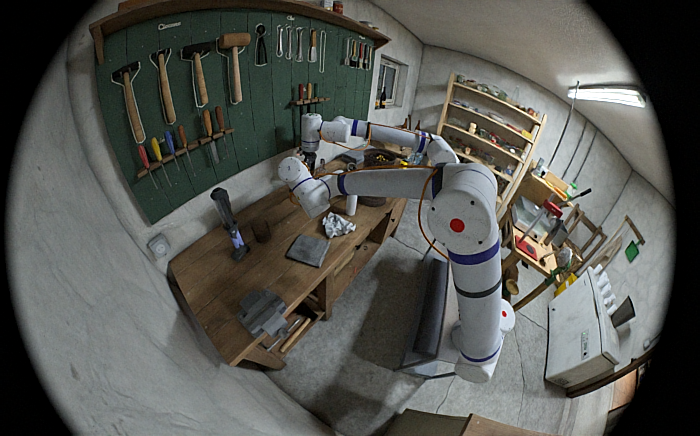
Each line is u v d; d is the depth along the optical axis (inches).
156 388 6.19
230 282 27.70
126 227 18.68
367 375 45.46
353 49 36.94
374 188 24.88
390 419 35.36
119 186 15.53
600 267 26.57
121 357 4.97
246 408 15.76
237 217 38.65
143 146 16.07
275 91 30.28
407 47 57.52
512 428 10.38
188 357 15.00
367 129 36.74
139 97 11.64
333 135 33.72
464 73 64.43
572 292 40.18
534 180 43.19
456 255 14.17
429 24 37.45
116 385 2.91
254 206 41.55
